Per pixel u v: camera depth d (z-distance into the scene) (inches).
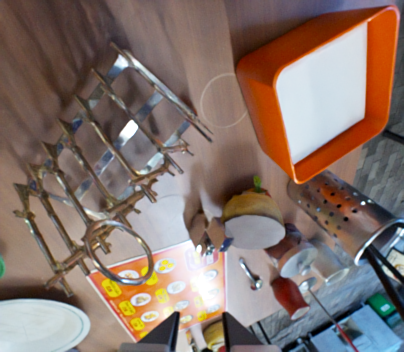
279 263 13.76
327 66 7.66
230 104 9.45
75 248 6.02
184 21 7.27
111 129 8.36
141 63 7.53
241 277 17.60
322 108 8.60
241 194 11.68
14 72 6.43
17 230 9.16
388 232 10.48
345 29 6.29
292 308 17.67
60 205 9.25
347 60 7.81
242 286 18.52
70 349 15.26
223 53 8.24
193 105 8.95
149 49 7.38
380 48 7.63
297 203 12.99
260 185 11.57
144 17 6.84
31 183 7.72
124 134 7.98
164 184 10.47
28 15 5.86
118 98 5.81
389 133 61.31
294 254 13.20
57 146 7.29
